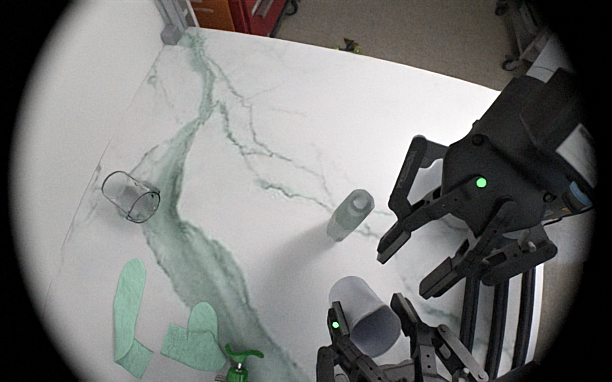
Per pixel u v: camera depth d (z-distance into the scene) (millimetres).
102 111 539
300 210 529
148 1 572
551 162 129
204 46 676
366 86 630
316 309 469
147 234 512
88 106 499
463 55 1592
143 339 447
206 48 673
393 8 1729
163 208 530
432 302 470
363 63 654
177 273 488
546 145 84
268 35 1352
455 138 584
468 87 633
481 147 165
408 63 1557
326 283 483
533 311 460
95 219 521
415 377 179
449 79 641
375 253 501
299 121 597
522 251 171
